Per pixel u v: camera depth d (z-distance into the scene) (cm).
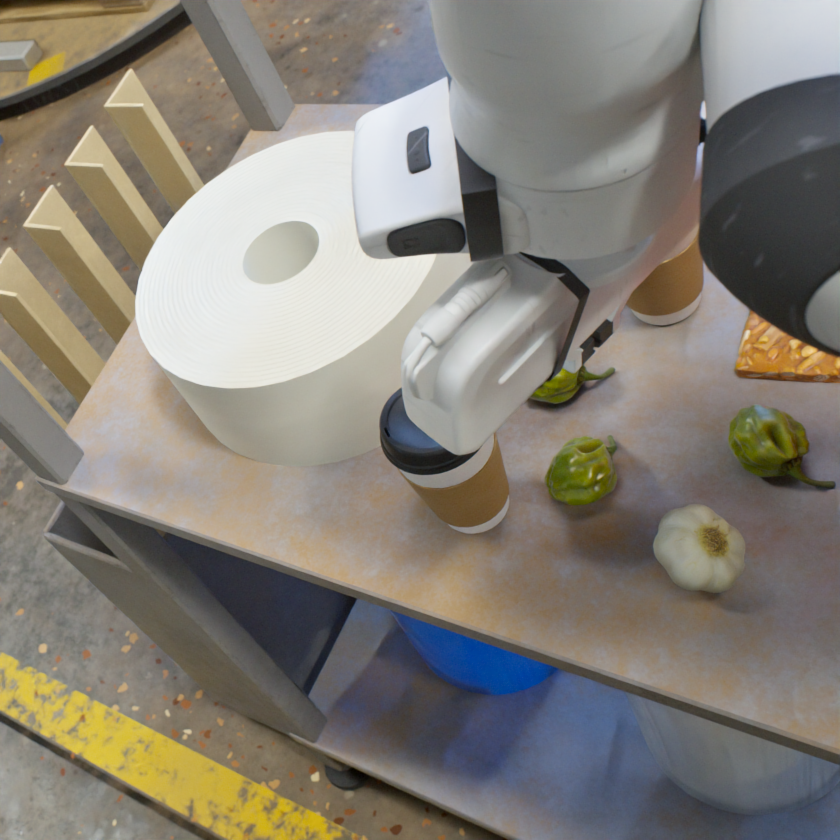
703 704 60.2
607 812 111.9
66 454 94.9
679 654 62.2
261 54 103.4
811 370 66.4
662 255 51.9
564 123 37.4
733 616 61.8
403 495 77.6
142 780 157.9
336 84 223.0
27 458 94.5
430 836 133.2
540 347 49.5
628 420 71.8
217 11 98.3
